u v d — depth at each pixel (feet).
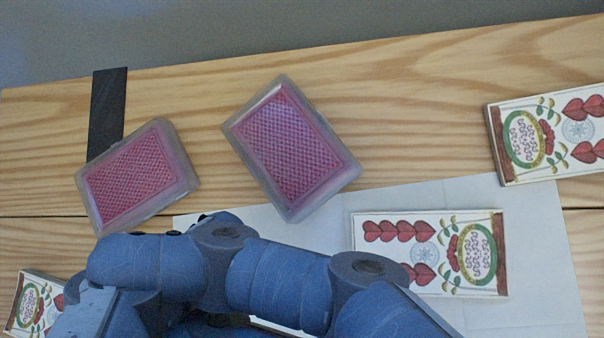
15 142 1.386
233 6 1.583
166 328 0.313
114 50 1.962
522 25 0.995
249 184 1.130
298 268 0.286
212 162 1.170
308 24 1.727
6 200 1.361
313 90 1.118
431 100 1.029
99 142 1.282
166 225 1.182
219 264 0.299
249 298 0.292
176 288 0.293
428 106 1.029
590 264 0.886
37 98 1.387
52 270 1.269
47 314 1.211
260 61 1.174
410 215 0.962
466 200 0.973
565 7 1.586
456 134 1.001
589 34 0.951
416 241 0.957
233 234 0.318
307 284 0.280
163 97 1.247
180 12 1.624
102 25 1.719
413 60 1.055
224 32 1.793
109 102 1.293
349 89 1.091
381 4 1.573
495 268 0.904
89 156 1.285
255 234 0.327
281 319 0.287
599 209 0.897
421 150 1.018
